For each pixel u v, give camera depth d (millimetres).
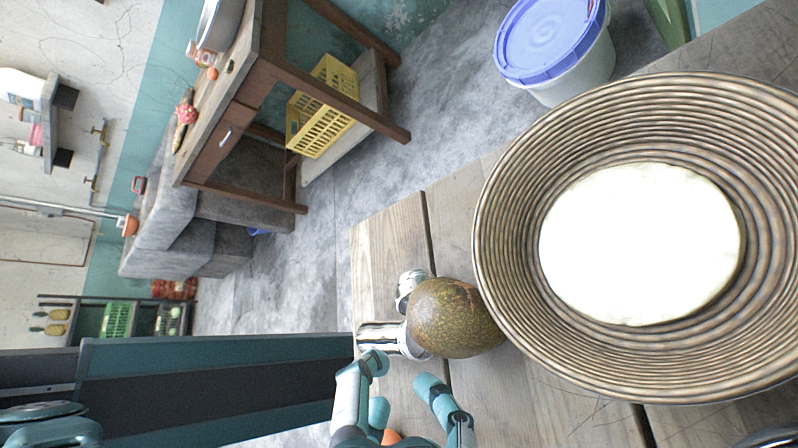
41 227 3469
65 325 3316
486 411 309
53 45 1651
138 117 2153
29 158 2430
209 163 1700
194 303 4120
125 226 2403
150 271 2875
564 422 261
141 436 632
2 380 527
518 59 1002
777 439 133
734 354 179
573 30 891
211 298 3638
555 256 277
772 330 172
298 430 1908
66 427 389
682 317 219
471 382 326
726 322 204
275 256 2606
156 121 2201
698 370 184
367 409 189
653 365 208
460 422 218
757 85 172
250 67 1154
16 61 1712
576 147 274
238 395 760
